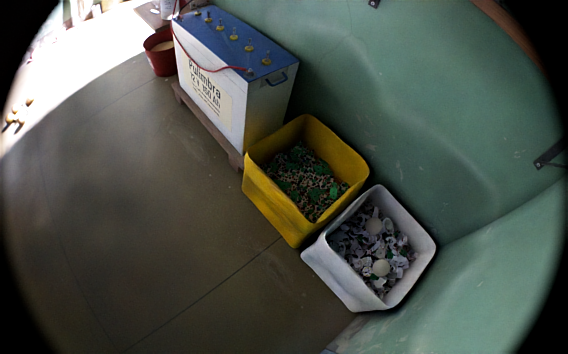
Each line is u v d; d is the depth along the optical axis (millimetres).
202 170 1026
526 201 423
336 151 884
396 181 796
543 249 262
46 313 612
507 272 334
